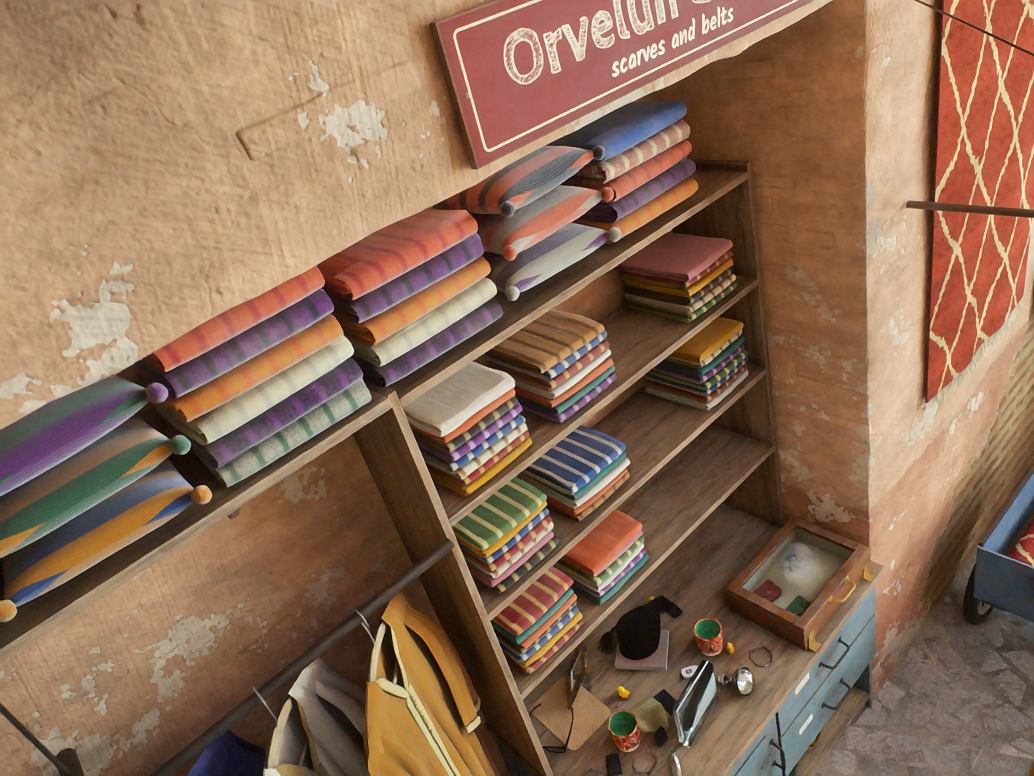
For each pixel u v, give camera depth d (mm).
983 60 1969
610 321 2144
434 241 1388
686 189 1823
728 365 2185
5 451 1024
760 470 2566
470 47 960
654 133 1718
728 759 2015
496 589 1782
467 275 1463
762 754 2168
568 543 1877
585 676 2344
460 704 1816
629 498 2417
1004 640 2911
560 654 1978
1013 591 2530
